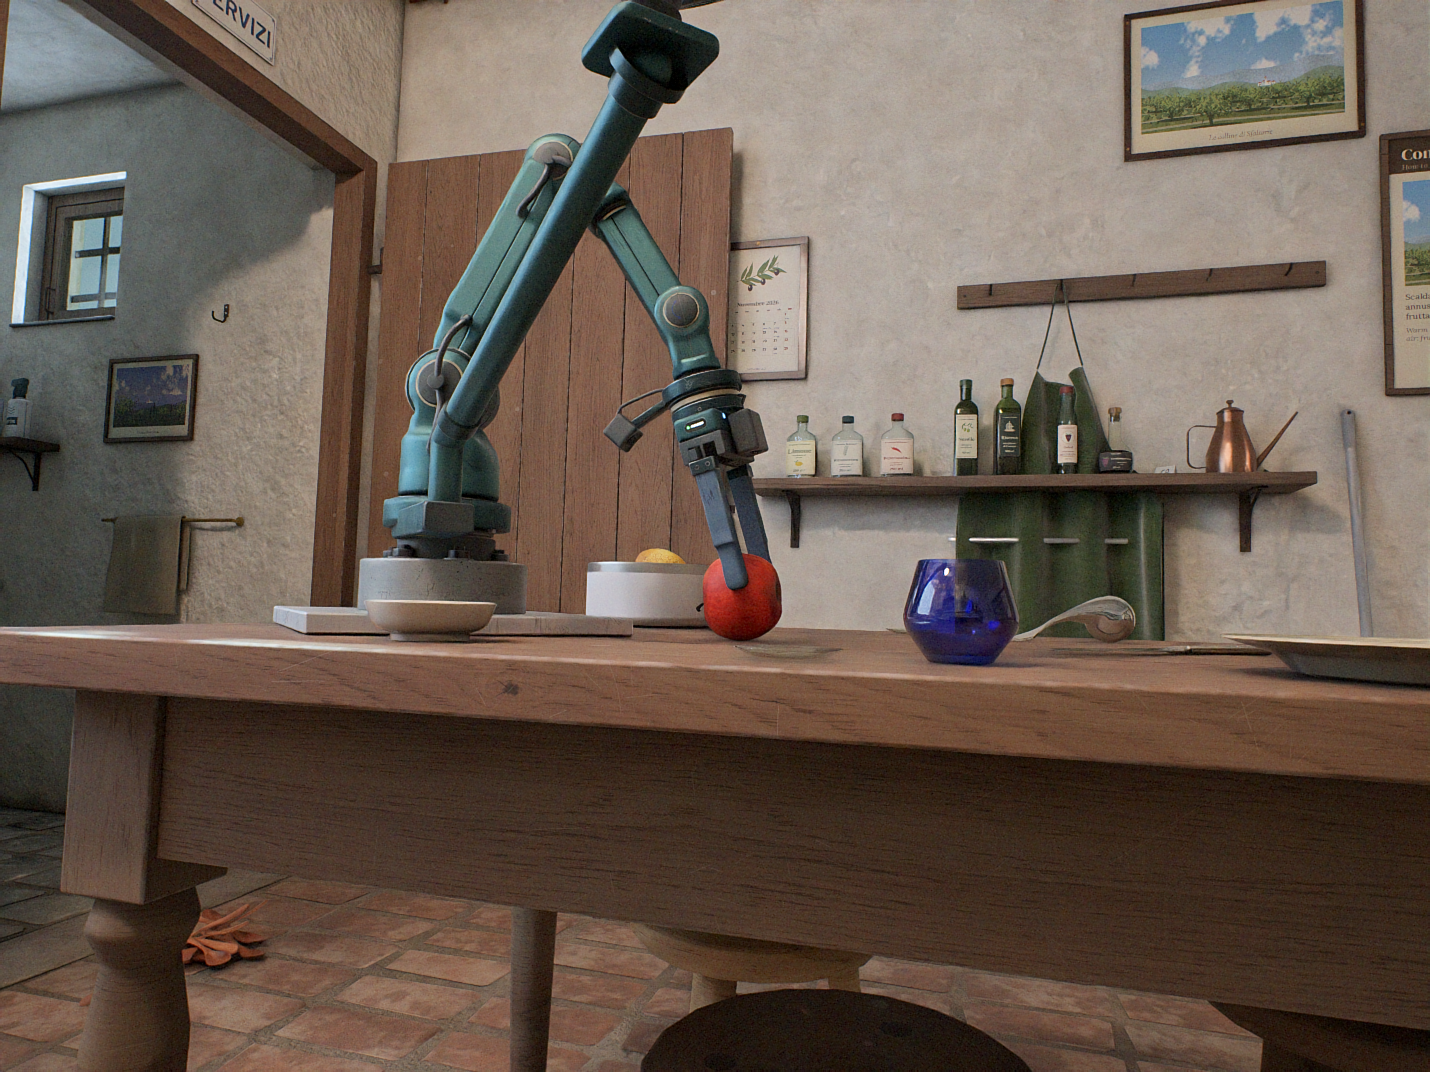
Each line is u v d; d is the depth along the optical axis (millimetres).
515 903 539
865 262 2456
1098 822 453
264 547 2946
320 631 645
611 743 529
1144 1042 1657
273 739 596
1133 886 447
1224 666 573
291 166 3032
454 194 2675
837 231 2485
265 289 3023
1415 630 2038
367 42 2774
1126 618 964
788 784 498
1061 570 2226
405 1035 1605
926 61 2450
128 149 3245
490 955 1980
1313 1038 735
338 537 2688
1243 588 2141
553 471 2530
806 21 2556
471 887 548
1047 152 2342
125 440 3127
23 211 3379
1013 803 465
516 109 2803
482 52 2854
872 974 1929
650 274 810
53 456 3235
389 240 2719
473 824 550
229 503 2999
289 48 2458
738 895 502
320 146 2620
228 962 1904
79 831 626
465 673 495
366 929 2106
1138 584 2162
